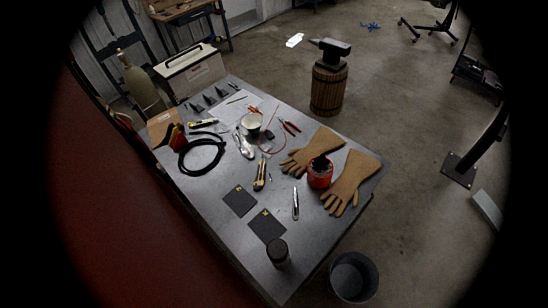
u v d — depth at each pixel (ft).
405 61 9.771
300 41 11.794
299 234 2.570
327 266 4.793
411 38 11.296
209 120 3.936
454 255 4.524
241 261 2.434
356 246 4.998
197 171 3.258
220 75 5.736
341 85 6.849
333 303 4.304
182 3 9.348
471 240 4.651
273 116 3.915
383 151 6.633
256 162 3.300
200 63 5.103
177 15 8.487
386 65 9.635
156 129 3.994
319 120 7.738
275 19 14.342
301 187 2.961
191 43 11.618
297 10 15.200
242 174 3.186
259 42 12.180
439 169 6.022
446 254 4.577
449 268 4.368
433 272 4.388
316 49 11.049
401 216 5.314
